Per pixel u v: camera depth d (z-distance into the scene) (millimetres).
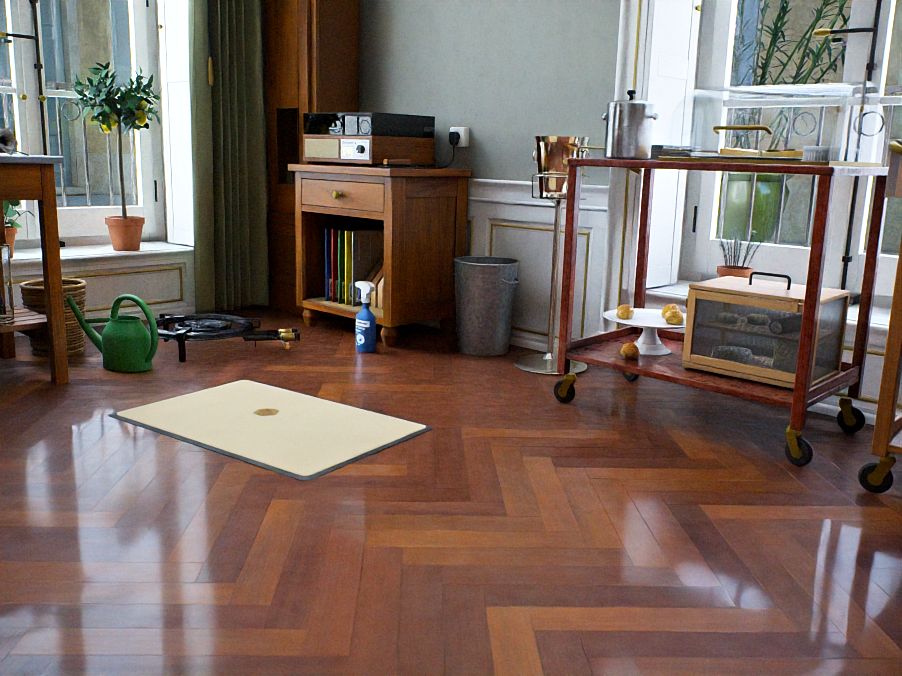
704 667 1298
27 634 1333
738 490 1998
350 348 3310
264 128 3876
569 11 3082
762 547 1706
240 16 3692
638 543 1708
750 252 3035
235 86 3725
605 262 3079
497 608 1449
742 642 1368
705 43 3089
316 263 3708
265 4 3947
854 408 2435
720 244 2863
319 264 3721
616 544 1701
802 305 2184
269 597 1463
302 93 3717
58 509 1789
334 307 3516
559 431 2387
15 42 3453
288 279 4002
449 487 1966
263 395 2631
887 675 1291
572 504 1890
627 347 2537
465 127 3475
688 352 2420
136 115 3580
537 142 2929
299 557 1609
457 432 2354
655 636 1378
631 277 2937
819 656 1335
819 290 2058
